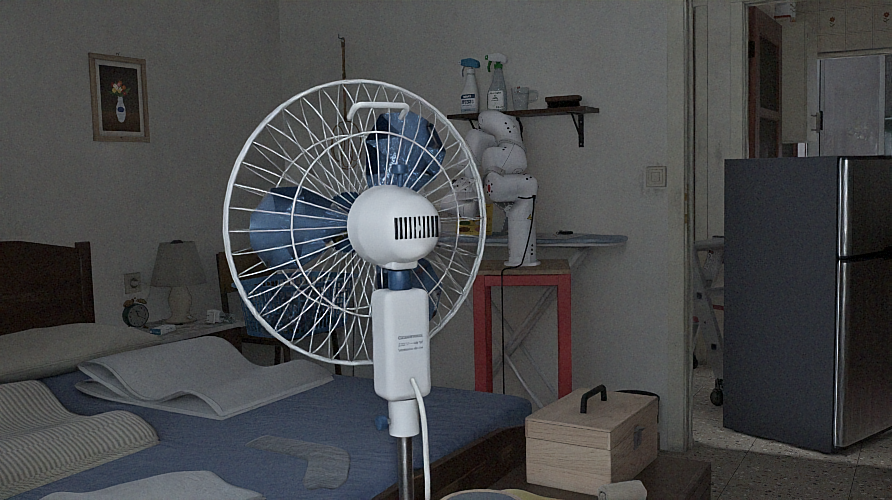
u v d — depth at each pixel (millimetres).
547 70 3526
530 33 3548
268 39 4132
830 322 3237
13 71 2979
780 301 3397
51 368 2613
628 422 1853
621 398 2005
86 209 3260
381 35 3912
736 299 3555
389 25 3886
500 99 3530
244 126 4005
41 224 3093
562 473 1833
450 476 1836
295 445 1900
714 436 3579
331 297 3771
